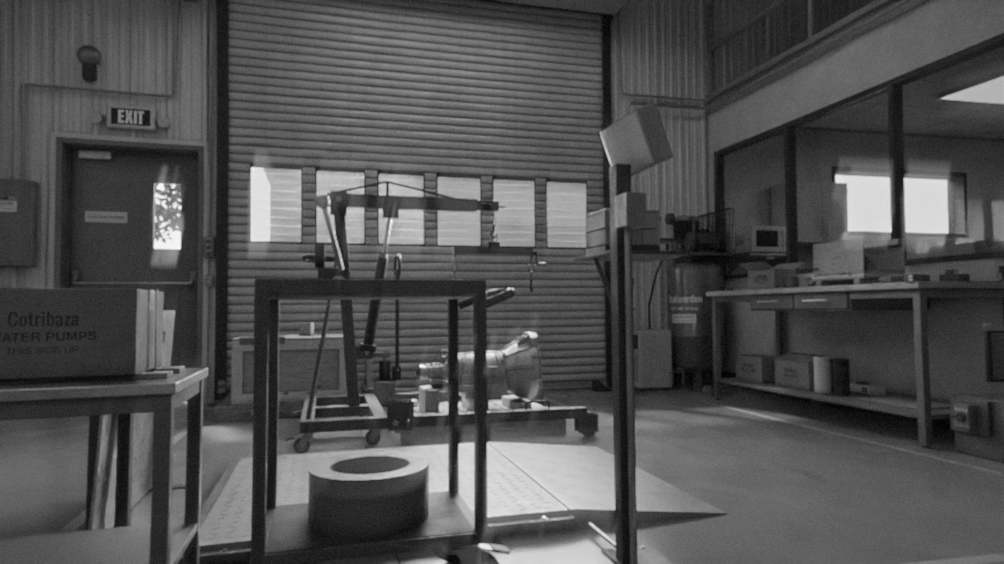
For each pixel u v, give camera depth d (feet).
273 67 18.462
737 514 7.934
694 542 6.987
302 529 5.509
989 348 11.021
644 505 7.903
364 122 19.036
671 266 20.499
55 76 17.225
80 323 4.913
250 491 8.309
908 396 14.138
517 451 10.575
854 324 16.067
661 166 21.756
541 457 10.263
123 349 4.978
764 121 19.345
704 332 19.688
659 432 13.152
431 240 19.403
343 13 19.019
